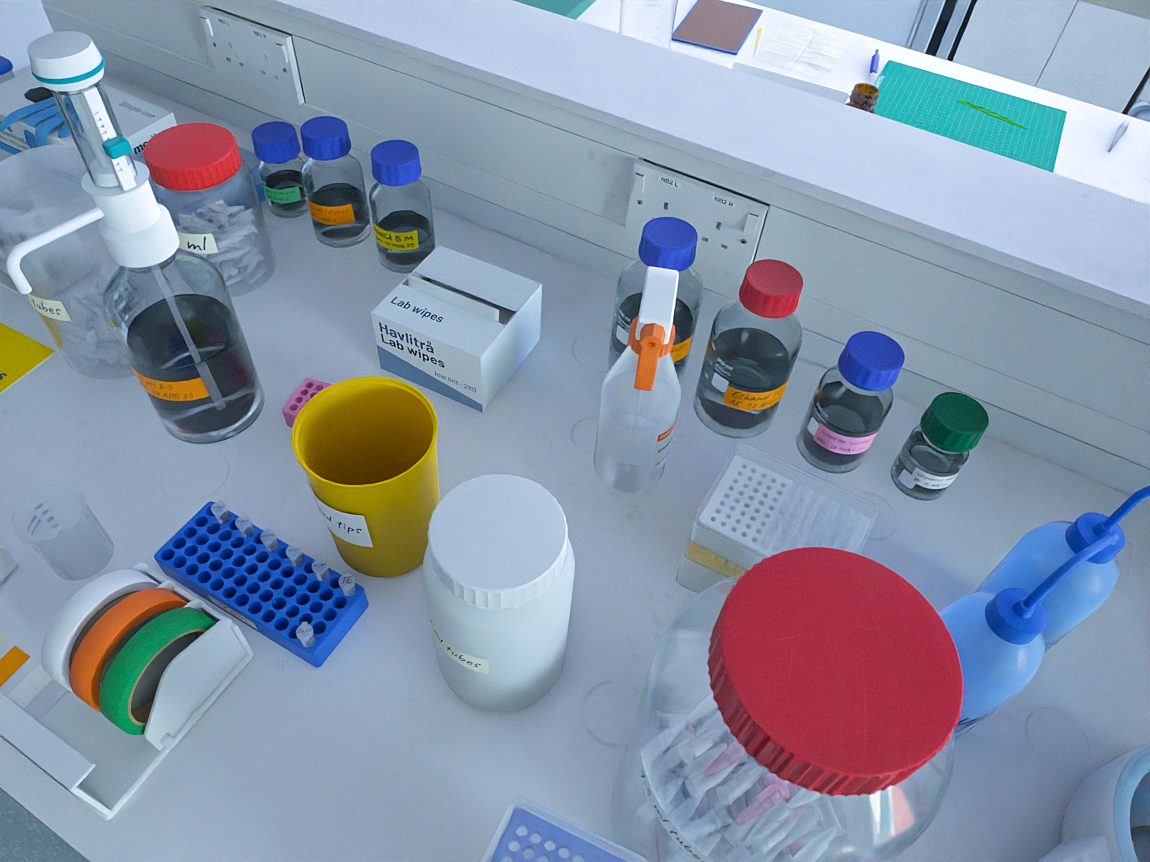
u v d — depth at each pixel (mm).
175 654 616
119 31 1136
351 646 665
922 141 788
